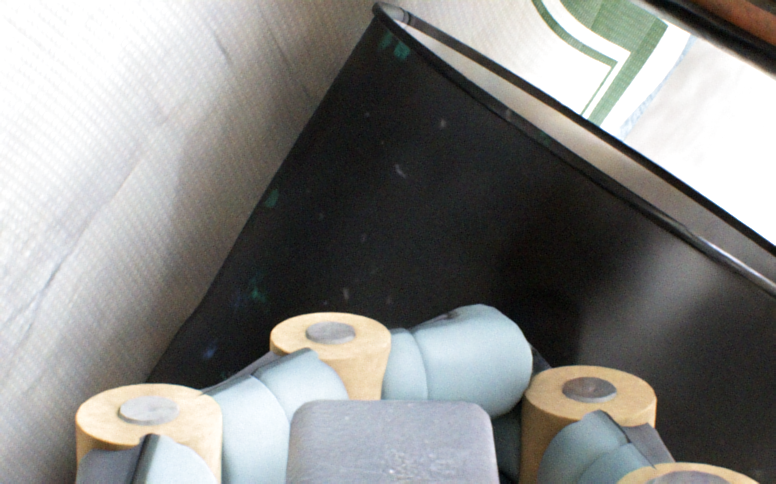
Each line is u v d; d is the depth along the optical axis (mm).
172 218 315
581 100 431
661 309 265
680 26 340
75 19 263
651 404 229
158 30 281
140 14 275
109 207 297
